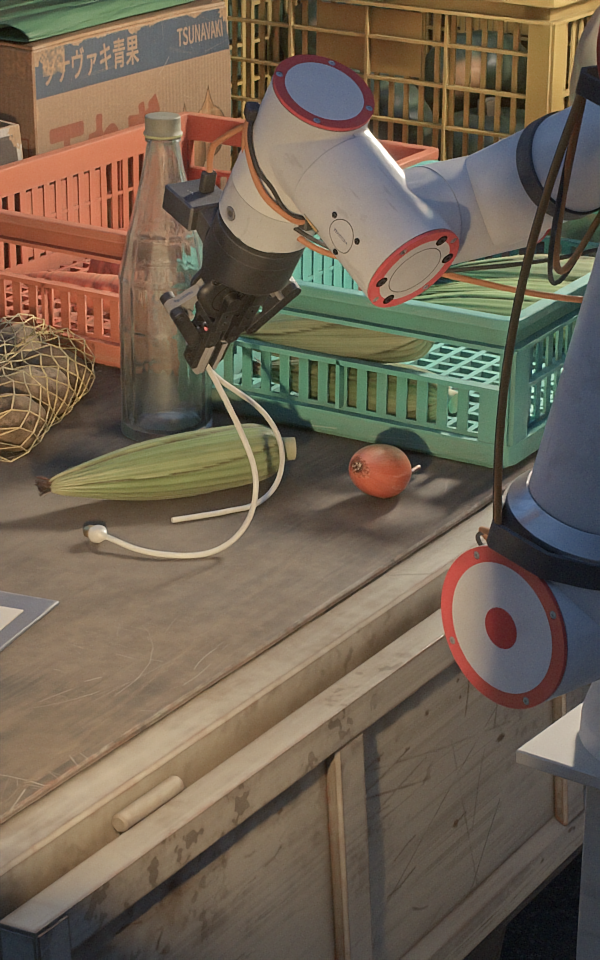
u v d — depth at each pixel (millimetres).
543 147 1686
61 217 2723
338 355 2219
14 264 2666
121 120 2841
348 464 2175
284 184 1753
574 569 1546
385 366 2188
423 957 1951
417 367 2225
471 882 2032
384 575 1953
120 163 2804
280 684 1766
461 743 1979
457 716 1965
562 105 2888
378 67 2958
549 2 2797
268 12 3196
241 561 1958
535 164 1693
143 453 2056
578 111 1422
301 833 1768
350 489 2116
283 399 2258
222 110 3022
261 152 1759
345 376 2217
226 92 3022
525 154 1697
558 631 1554
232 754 1725
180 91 2932
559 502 1546
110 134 2783
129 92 2844
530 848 2115
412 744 1903
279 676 1771
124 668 1763
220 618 1850
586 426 1511
